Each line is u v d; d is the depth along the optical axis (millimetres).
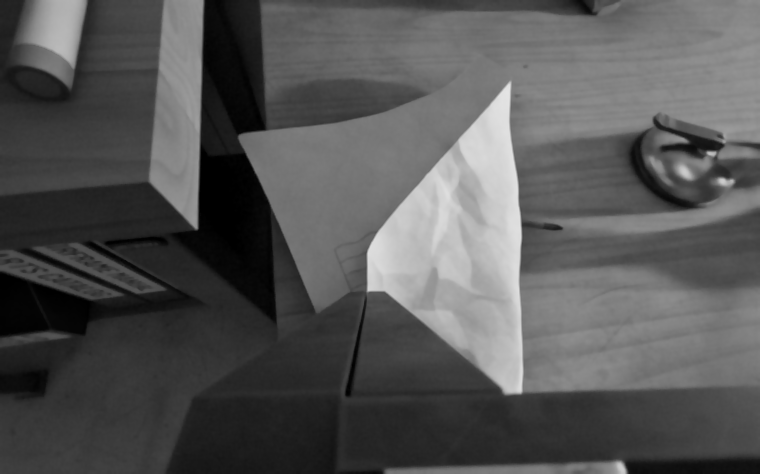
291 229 204
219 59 504
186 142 145
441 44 313
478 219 190
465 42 316
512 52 316
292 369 53
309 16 314
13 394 900
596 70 316
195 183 150
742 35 350
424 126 276
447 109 283
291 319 216
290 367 54
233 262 373
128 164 113
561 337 225
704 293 243
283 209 205
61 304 512
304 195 210
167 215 132
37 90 115
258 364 56
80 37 130
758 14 364
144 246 236
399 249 169
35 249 350
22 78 110
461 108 280
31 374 963
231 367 1013
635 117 299
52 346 997
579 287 238
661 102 308
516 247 201
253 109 603
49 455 904
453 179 185
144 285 494
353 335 71
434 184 178
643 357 224
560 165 274
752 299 245
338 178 217
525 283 236
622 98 306
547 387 213
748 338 234
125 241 228
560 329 226
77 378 973
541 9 341
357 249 214
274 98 277
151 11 138
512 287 190
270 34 302
